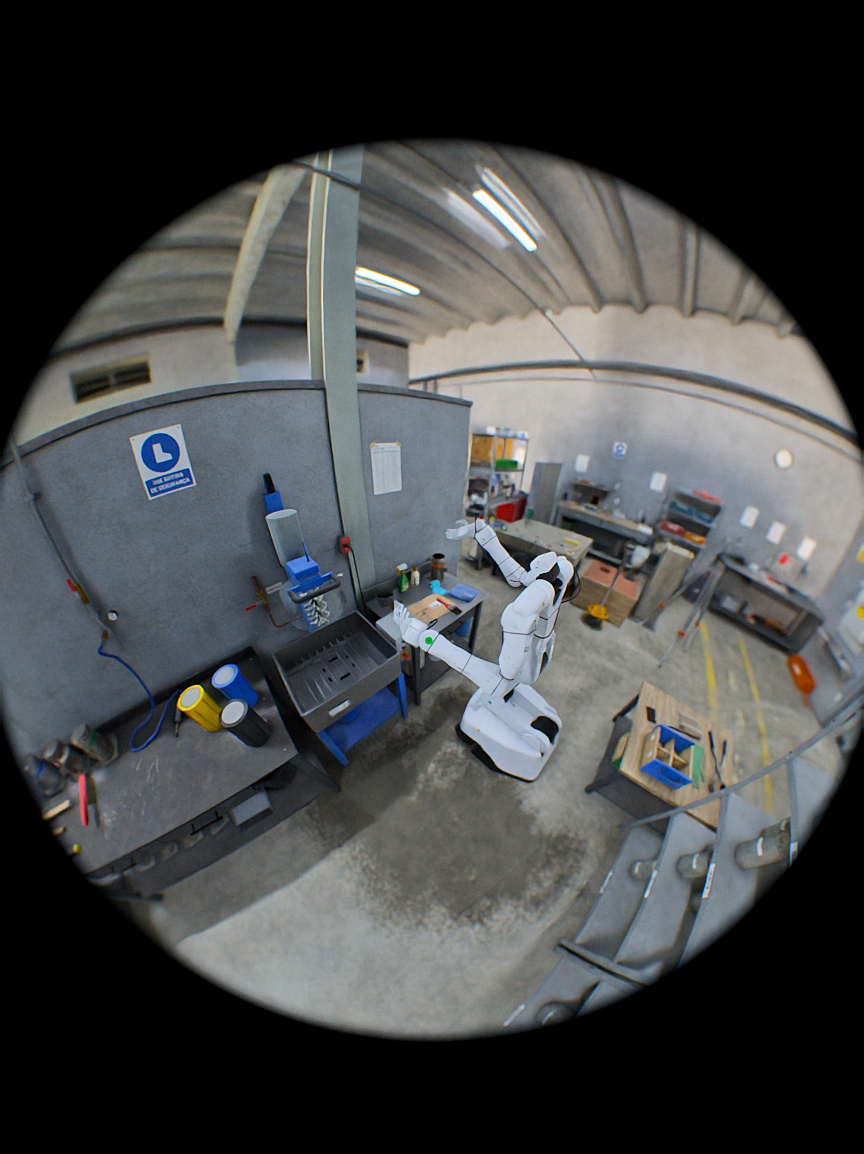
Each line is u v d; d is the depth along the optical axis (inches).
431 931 24.17
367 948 20.32
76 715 18.39
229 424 27.61
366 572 61.15
